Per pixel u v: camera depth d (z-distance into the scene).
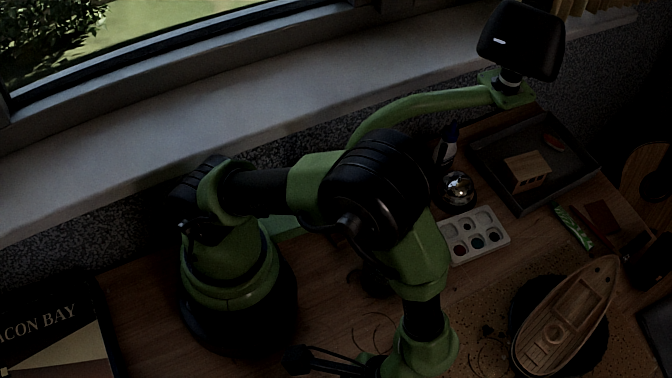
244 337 0.702
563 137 1.014
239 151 0.689
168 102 0.707
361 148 0.344
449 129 0.871
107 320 0.707
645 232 0.863
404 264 0.358
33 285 0.755
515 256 0.854
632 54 1.237
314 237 0.858
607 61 1.187
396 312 0.786
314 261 0.832
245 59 0.748
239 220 0.500
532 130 1.029
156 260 0.816
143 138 0.666
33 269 0.727
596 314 0.722
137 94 0.694
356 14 0.787
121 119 0.685
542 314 0.723
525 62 0.492
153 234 0.821
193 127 0.681
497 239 0.865
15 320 0.669
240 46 0.725
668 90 1.456
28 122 0.622
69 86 0.652
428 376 0.466
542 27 0.480
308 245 0.848
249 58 0.751
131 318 0.753
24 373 0.623
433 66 0.779
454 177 0.888
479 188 0.935
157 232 0.825
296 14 0.759
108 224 0.749
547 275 0.803
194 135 0.673
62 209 0.596
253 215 0.505
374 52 0.791
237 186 0.463
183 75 0.712
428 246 0.356
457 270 0.834
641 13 1.091
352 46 0.797
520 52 0.491
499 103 0.602
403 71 0.768
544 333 0.692
